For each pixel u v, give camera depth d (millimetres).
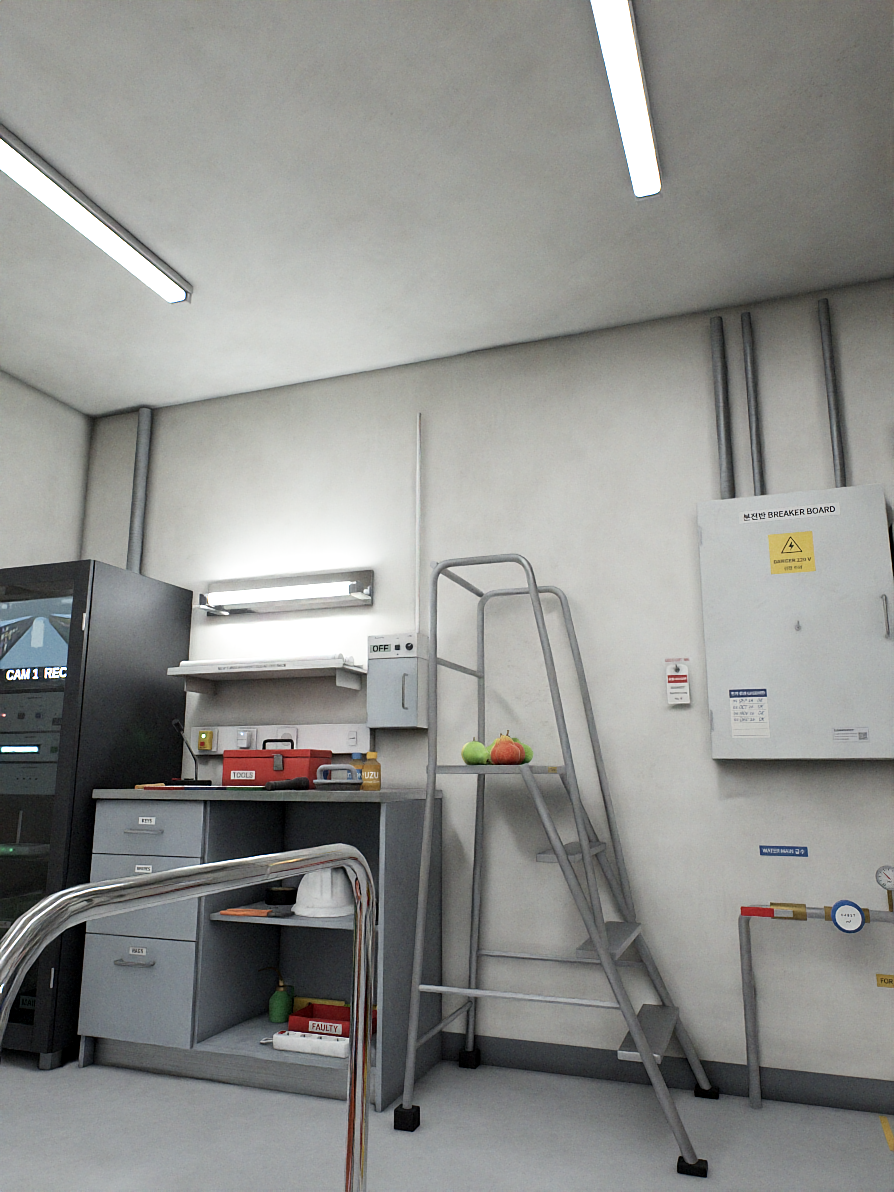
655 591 2966
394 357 3443
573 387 3220
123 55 1999
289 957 3165
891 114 2173
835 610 2617
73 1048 3026
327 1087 2574
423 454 3389
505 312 3107
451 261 2799
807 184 2431
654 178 2312
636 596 2985
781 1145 2242
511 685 3081
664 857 2789
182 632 3566
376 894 3095
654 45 1969
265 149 2299
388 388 3505
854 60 2009
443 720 3146
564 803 2935
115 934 2855
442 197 2489
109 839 2936
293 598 3392
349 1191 910
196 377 3620
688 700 2826
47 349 3383
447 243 2704
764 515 2745
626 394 3141
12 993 508
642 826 2832
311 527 3506
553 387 3249
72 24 1916
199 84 2082
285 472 3603
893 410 2808
